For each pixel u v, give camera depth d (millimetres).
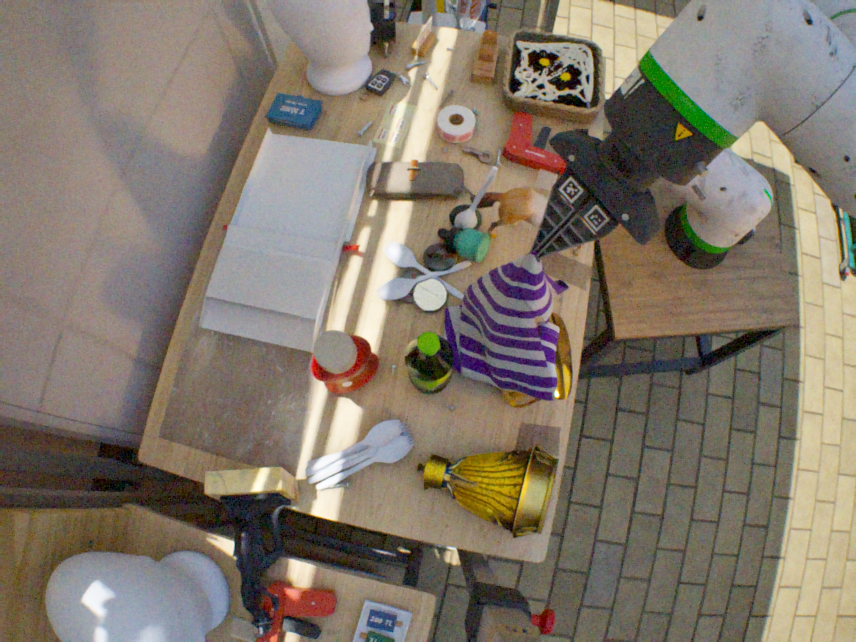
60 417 697
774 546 1376
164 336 977
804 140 312
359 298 888
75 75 583
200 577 700
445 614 1393
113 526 716
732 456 1477
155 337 945
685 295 1038
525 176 944
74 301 700
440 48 1046
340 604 717
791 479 1437
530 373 720
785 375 1541
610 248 1075
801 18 269
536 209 789
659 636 1327
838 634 1252
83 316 727
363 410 832
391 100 1008
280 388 848
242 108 1090
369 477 801
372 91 1008
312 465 790
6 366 573
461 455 805
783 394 1522
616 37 1986
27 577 512
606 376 1462
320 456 813
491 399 829
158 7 706
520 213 794
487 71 993
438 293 874
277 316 877
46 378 658
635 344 1601
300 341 862
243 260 888
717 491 1449
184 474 811
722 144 362
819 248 1675
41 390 649
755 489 1439
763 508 1418
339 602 718
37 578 532
